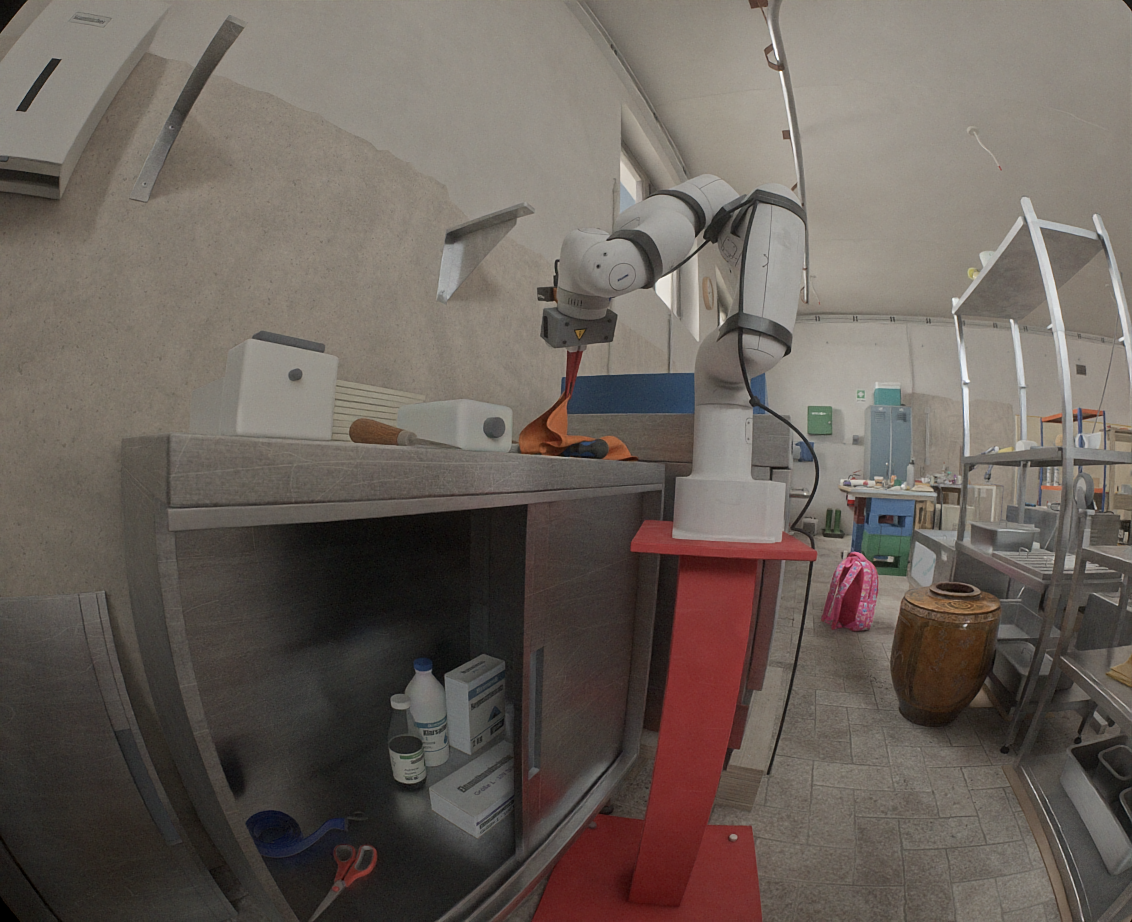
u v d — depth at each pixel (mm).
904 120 1717
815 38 1341
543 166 1313
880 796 737
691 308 3323
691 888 565
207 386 393
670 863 527
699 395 563
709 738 522
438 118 878
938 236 2898
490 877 474
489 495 395
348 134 672
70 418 329
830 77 1604
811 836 665
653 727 943
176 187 407
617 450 723
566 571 604
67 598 306
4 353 208
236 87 424
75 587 328
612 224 1822
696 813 522
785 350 459
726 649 521
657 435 963
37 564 271
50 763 176
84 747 247
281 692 614
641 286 536
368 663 798
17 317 218
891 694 1252
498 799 622
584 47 1505
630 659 862
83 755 239
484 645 1057
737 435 534
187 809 400
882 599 2445
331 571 733
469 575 1083
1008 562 1001
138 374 425
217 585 532
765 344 443
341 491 260
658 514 850
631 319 2044
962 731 890
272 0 378
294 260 642
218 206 486
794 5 1154
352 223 736
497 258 1153
